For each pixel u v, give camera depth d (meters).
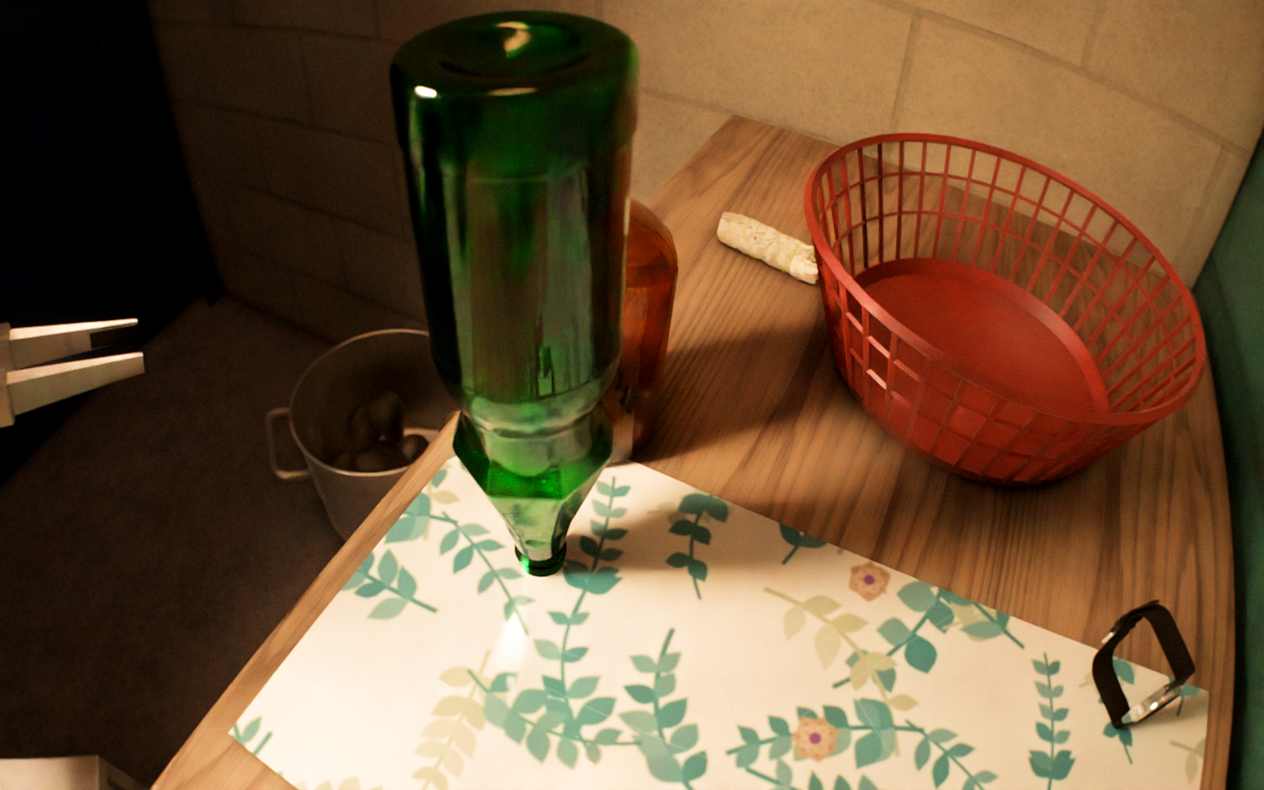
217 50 1.300
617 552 0.440
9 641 1.160
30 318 1.393
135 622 1.242
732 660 0.394
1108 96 0.661
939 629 0.404
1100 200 0.538
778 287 0.619
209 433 1.580
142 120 1.494
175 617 1.261
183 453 1.536
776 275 0.630
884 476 0.487
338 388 1.433
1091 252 0.696
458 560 0.432
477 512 0.456
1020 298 0.615
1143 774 0.324
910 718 0.366
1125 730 0.346
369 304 1.595
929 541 0.451
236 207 1.619
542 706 0.373
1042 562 0.438
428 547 0.437
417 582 0.421
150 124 1.521
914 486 0.481
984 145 0.581
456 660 0.389
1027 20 0.662
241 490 1.478
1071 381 0.552
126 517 1.407
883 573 0.431
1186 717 0.345
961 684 0.378
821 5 0.777
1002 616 0.407
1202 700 0.351
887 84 0.802
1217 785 0.311
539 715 0.370
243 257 1.743
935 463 0.486
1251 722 0.344
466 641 0.397
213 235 1.754
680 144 0.999
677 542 0.446
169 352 1.757
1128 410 0.478
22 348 0.346
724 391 0.536
